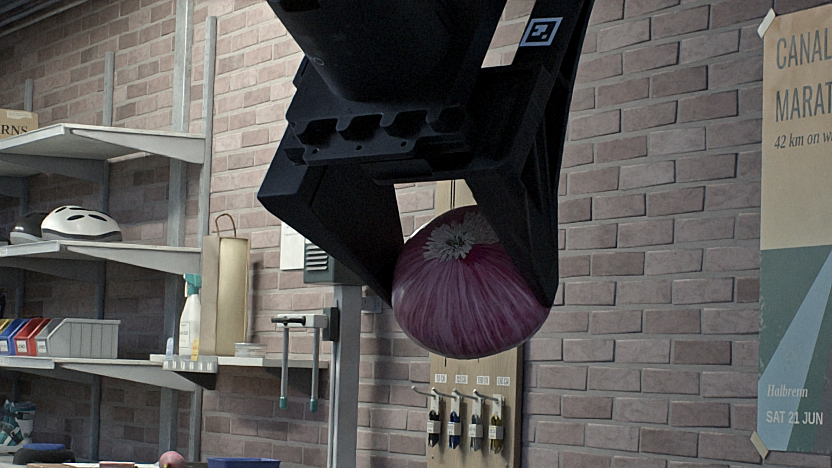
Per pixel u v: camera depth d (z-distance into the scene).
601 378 4.797
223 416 6.772
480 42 0.810
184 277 6.816
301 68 0.875
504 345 0.851
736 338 4.355
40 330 7.092
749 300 4.318
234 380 6.699
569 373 4.921
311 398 5.654
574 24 0.825
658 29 4.667
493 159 0.784
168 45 7.397
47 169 7.768
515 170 0.785
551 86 0.809
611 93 4.826
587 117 4.910
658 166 4.638
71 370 7.783
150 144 6.889
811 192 4.152
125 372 6.826
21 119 8.271
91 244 6.783
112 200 7.829
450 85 0.794
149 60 7.564
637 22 4.744
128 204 7.674
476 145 0.797
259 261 6.576
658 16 4.670
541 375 5.032
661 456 4.573
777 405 4.212
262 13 6.663
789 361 4.185
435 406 5.413
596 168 4.870
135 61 7.687
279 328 6.409
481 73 0.818
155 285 7.380
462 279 0.843
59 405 8.247
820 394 4.094
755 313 4.296
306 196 0.841
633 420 4.673
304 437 6.208
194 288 6.755
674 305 4.560
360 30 0.785
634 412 4.671
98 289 7.840
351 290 5.793
